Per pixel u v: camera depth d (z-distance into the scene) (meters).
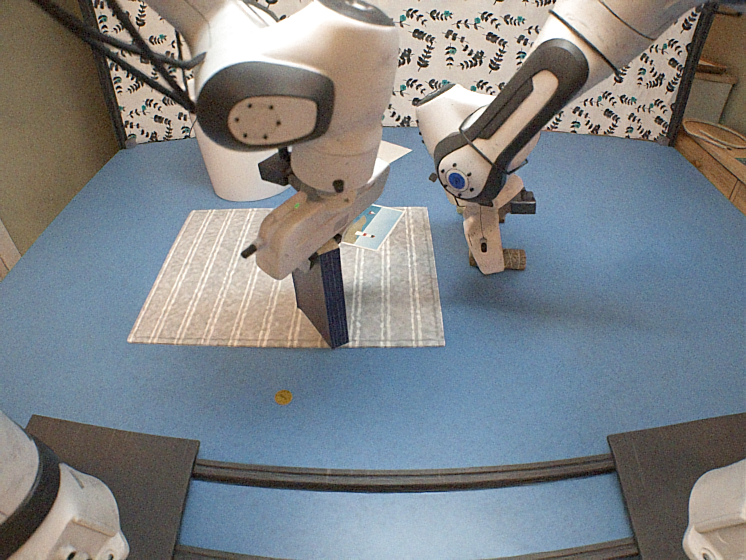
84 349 0.643
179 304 0.719
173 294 0.738
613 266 0.769
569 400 0.557
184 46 1.111
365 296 0.724
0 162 1.096
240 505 0.461
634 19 0.323
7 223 1.145
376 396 0.581
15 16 1.093
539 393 0.570
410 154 1.132
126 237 0.890
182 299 0.728
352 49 0.314
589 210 0.918
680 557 0.354
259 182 0.945
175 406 0.567
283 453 0.517
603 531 0.411
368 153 0.408
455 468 0.475
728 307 0.667
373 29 0.307
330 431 0.541
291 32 0.305
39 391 0.571
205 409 0.565
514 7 1.027
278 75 0.305
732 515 0.324
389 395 0.581
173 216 0.944
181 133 1.298
